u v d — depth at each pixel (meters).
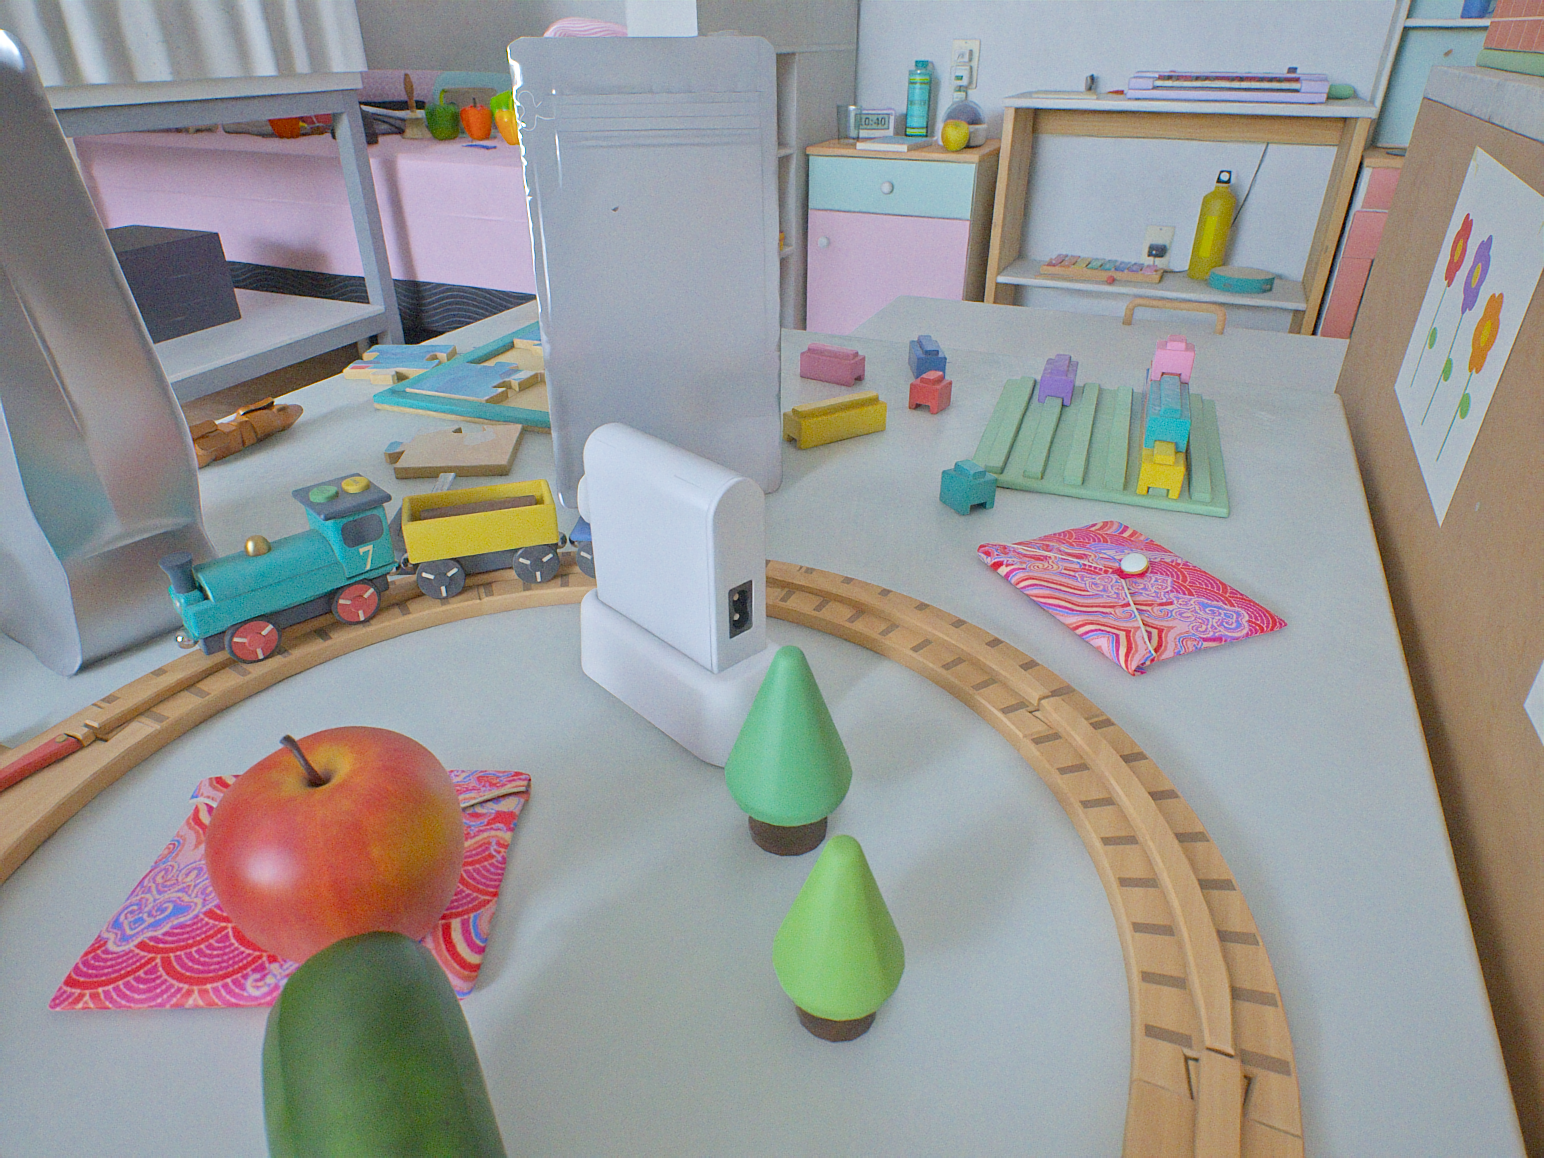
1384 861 0.325
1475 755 0.370
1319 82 2.099
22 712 0.394
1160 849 0.310
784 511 0.559
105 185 2.742
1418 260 0.649
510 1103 0.251
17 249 0.377
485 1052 0.264
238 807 0.251
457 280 2.409
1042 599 0.461
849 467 0.616
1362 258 2.182
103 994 0.272
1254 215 2.515
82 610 0.414
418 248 2.407
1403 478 0.566
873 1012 0.270
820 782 0.307
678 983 0.283
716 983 0.283
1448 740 0.402
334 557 0.416
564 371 0.532
